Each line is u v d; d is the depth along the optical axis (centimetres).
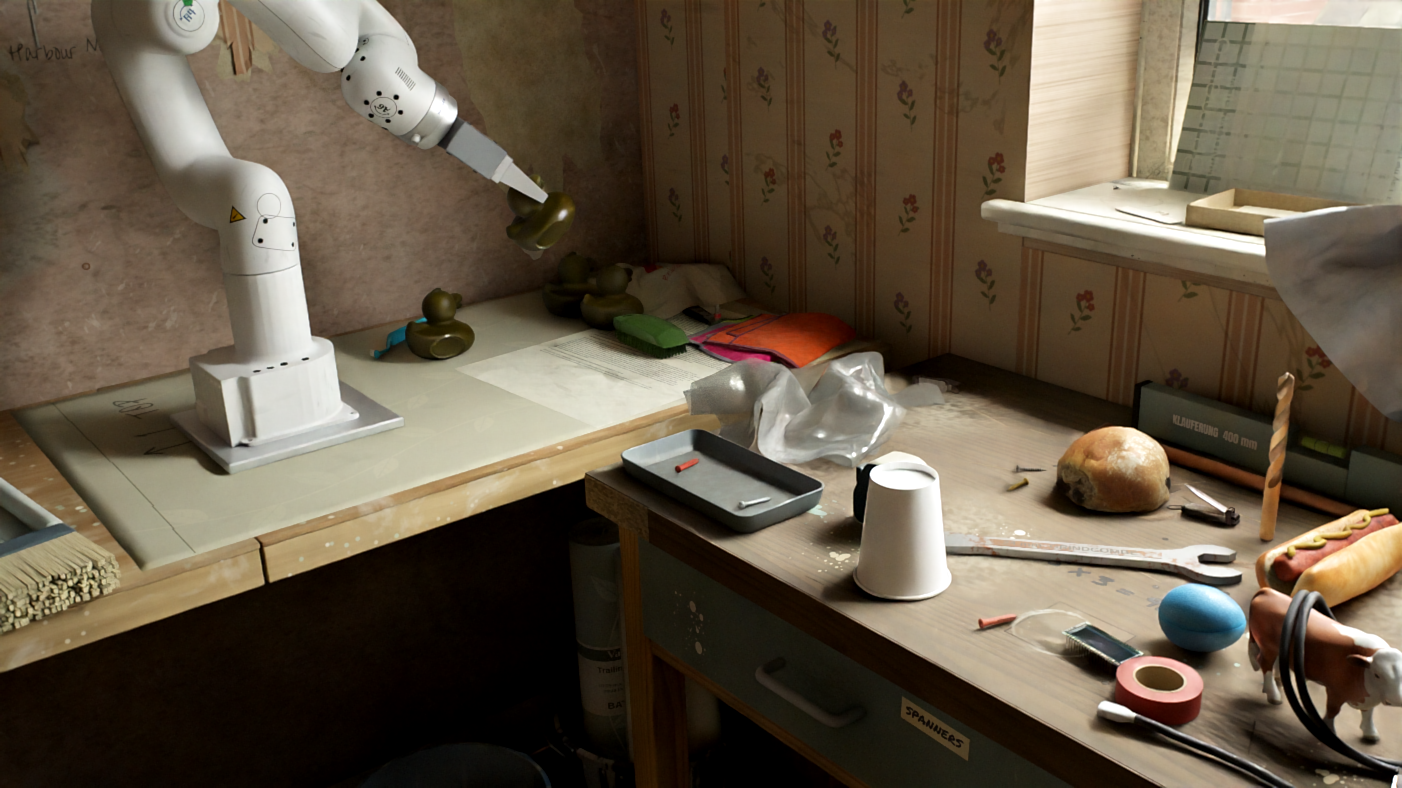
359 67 140.0
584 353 165.2
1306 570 96.5
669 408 145.9
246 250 134.1
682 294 179.7
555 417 144.5
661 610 129.7
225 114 162.5
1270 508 109.4
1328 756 83.1
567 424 142.3
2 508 126.0
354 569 190.4
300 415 139.3
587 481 129.7
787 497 121.9
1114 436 117.5
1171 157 153.5
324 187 172.9
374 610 194.3
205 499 127.0
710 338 164.8
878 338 171.0
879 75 159.4
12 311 153.1
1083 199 146.7
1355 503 116.9
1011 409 141.8
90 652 169.2
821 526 116.6
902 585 103.2
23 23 146.3
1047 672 93.3
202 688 180.3
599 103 196.3
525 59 186.6
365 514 123.7
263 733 188.0
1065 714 88.4
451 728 208.9
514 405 148.5
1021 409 141.7
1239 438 125.0
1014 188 147.3
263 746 188.5
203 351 168.4
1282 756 83.2
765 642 116.5
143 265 161.0
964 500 120.6
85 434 144.8
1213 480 122.7
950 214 155.8
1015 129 145.1
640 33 195.9
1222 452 126.9
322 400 141.0
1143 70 153.1
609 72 196.0
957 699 93.9
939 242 158.3
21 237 151.7
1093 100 149.8
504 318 181.2
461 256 188.3
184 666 177.8
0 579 104.8
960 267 156.6
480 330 176.3
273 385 136.6
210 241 165.4
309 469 133.1
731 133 184.7
